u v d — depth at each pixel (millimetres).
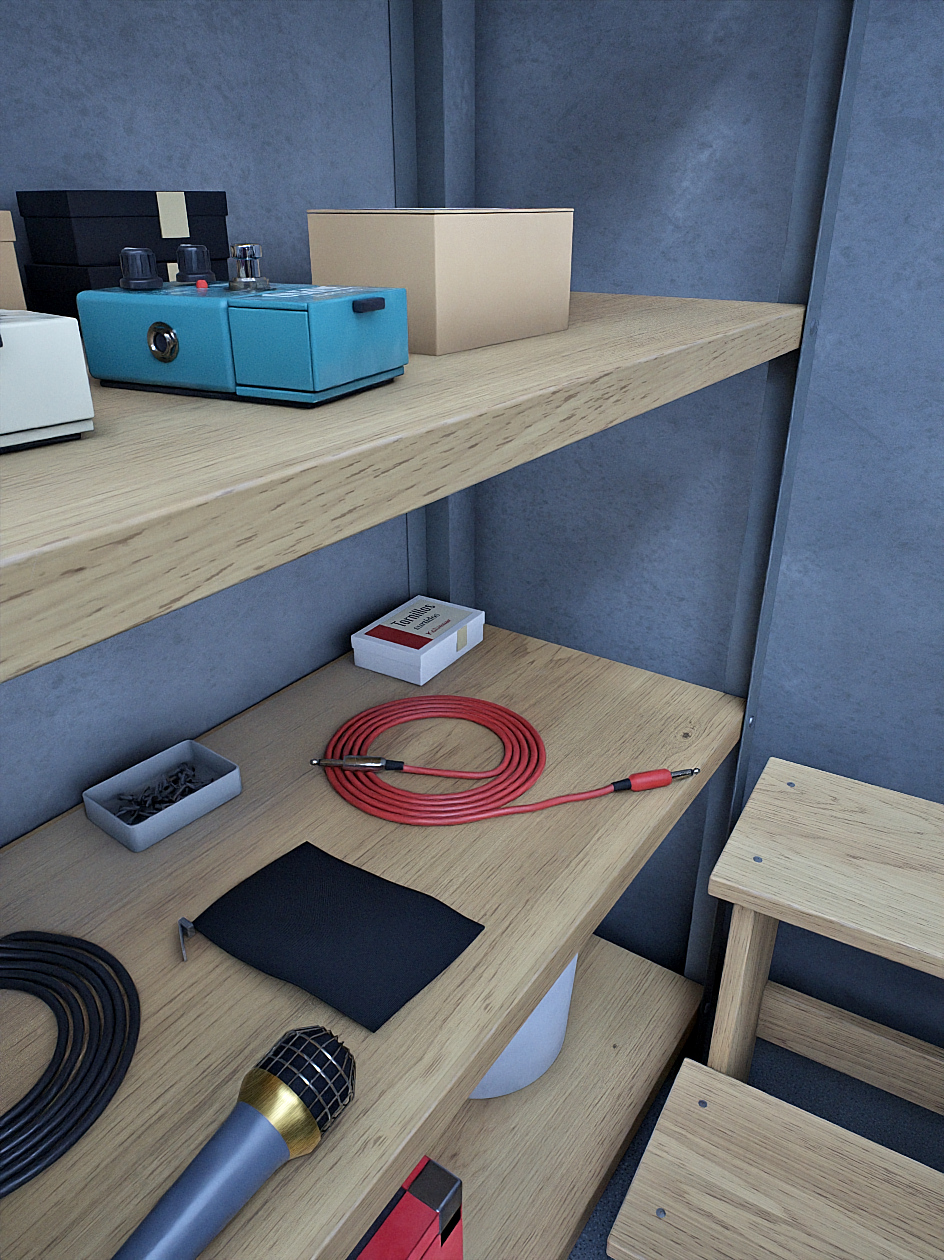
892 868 727
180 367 365
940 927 668
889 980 999
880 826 776
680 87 794
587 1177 820
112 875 634
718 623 961
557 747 781
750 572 811
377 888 612
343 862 640
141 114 618
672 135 812
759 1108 773
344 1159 445
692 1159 732
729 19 753
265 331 340
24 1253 406
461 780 737
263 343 342
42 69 557
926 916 678
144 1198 428
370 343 367
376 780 728
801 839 760
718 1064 808
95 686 701
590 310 666
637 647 1031
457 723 818
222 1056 499
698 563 949
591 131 852
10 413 279
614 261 884
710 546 935
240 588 803
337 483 290
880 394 790
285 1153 423
